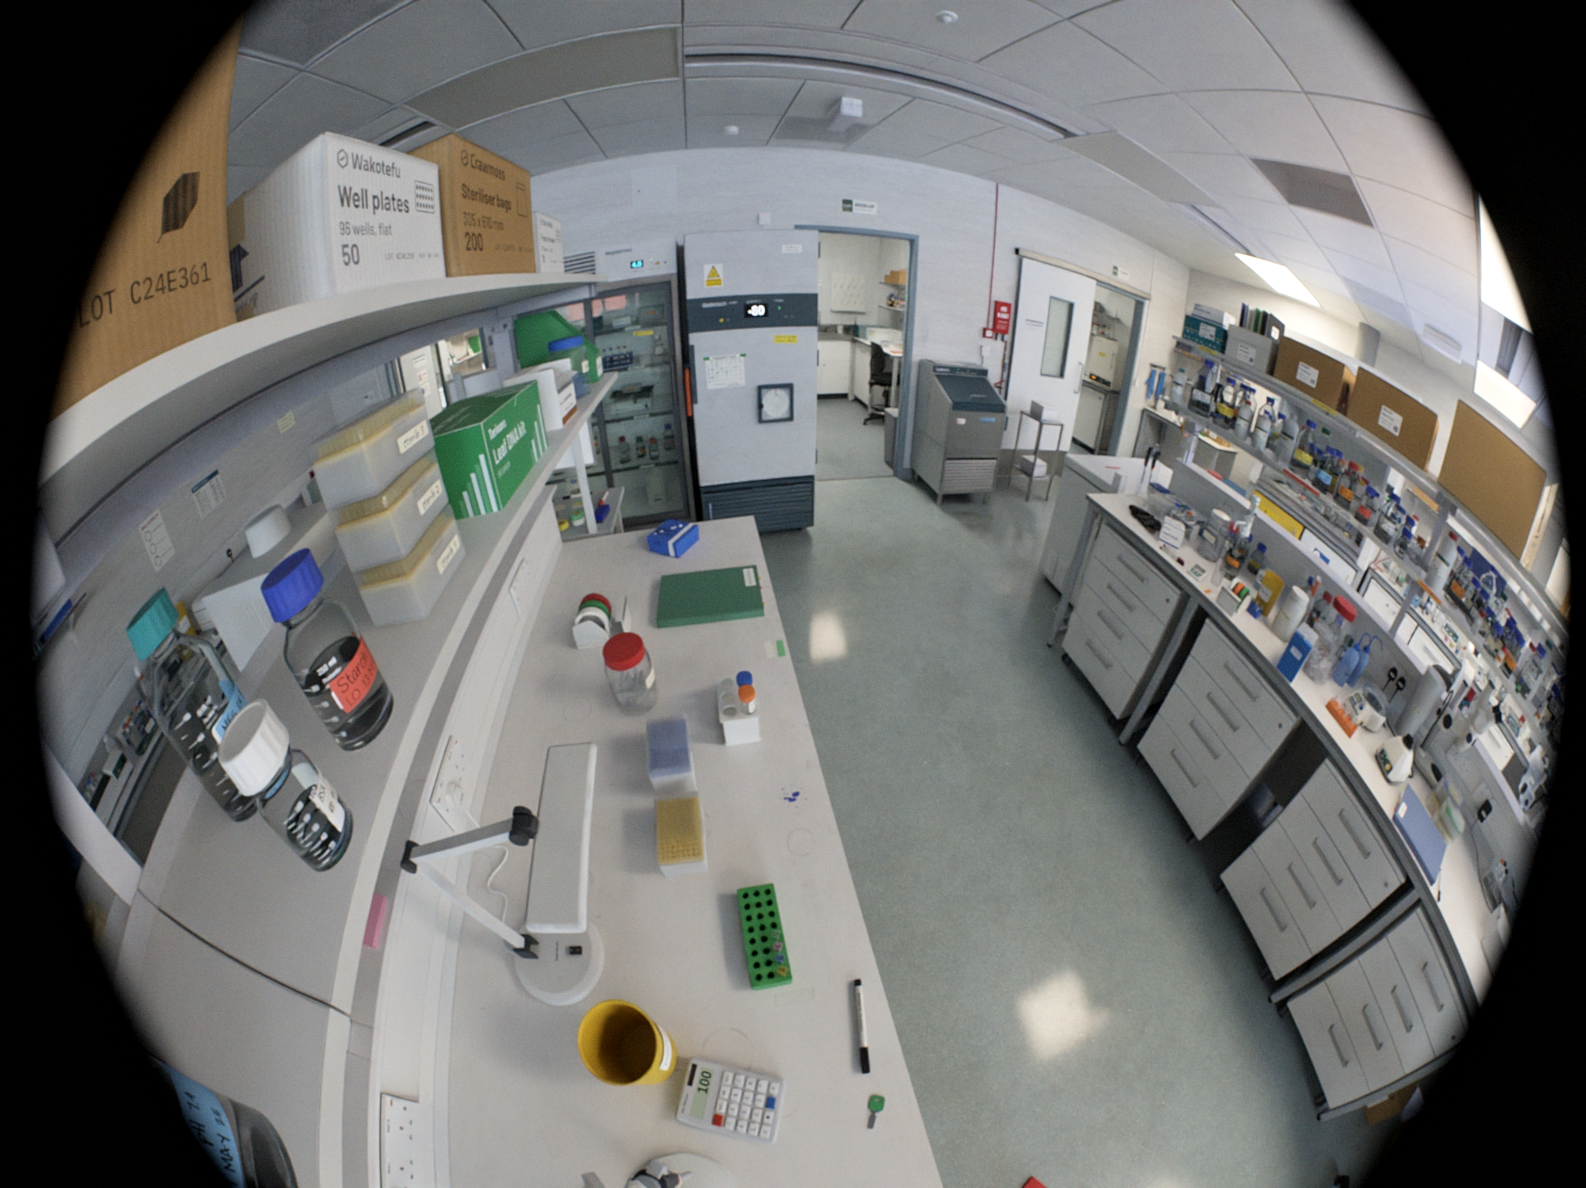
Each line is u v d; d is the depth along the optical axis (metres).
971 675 2.387
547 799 0.408
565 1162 0.328
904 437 4.151
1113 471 2.477
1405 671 0.710
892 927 1.425
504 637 1.039
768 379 2.780
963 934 1.380
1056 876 1.503
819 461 4.686
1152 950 1.173
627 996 0.557
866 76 1.388
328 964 0.126
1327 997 0.527
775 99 1.698
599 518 1.714
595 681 1.087
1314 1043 0.487
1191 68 0.535
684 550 1.540
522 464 0.639
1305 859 0.833
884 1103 0.442
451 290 0.338
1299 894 0.821
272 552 0.505
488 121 1.205
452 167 0.294
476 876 0.669
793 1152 0.389
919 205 3.007
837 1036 0.528
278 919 0.128
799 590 2.967
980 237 3.215
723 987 0.586
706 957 0.623
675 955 0.621
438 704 0.704
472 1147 0.296
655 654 1.168
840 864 0.757
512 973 0.547
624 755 0.926
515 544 1.157
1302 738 1.276
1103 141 1.443
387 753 0.252
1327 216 0.726
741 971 0.608
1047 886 1.477
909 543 3.431
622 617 1.166
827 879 0.736
